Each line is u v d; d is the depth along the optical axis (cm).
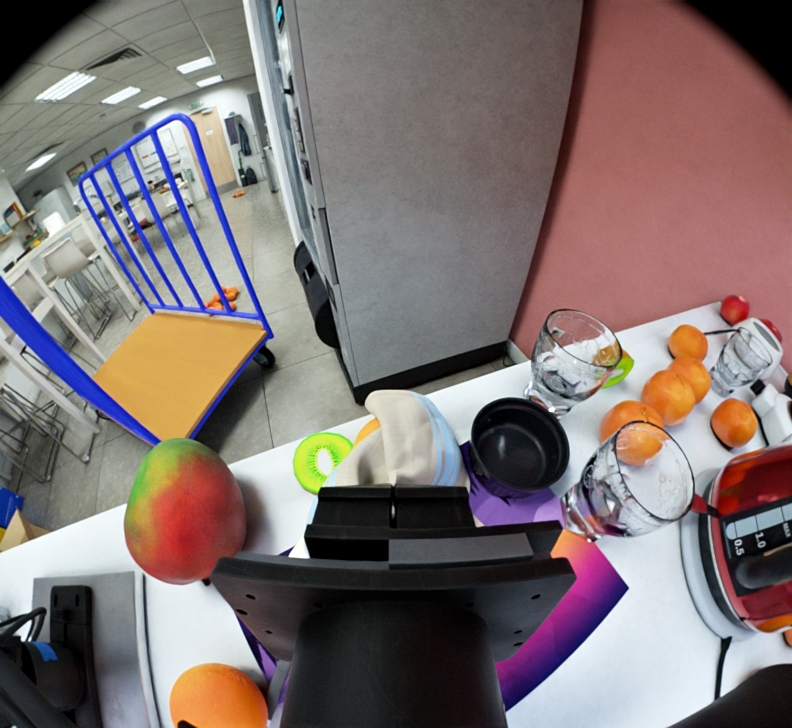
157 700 14.3
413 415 21.2
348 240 73.0
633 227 61.0
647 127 38.0
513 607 7.0
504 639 8.3
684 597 17.1
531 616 7.4
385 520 8.8
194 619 19.0
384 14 25.5
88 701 11.1
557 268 99.0
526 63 38.0
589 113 49.7
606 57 31.3
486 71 40.2
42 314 94.9
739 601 11.8
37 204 243.0
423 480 19.8
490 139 57.5
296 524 23.9
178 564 15.1
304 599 6.6
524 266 102.7
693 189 37.8
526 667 16.6
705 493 20.1
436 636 5.8
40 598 16.1
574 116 54.7
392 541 7.6
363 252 77.8
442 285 98.4
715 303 45.4
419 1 23.3
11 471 122.3
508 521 23.2
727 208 32.1
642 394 28.0
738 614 11.9
